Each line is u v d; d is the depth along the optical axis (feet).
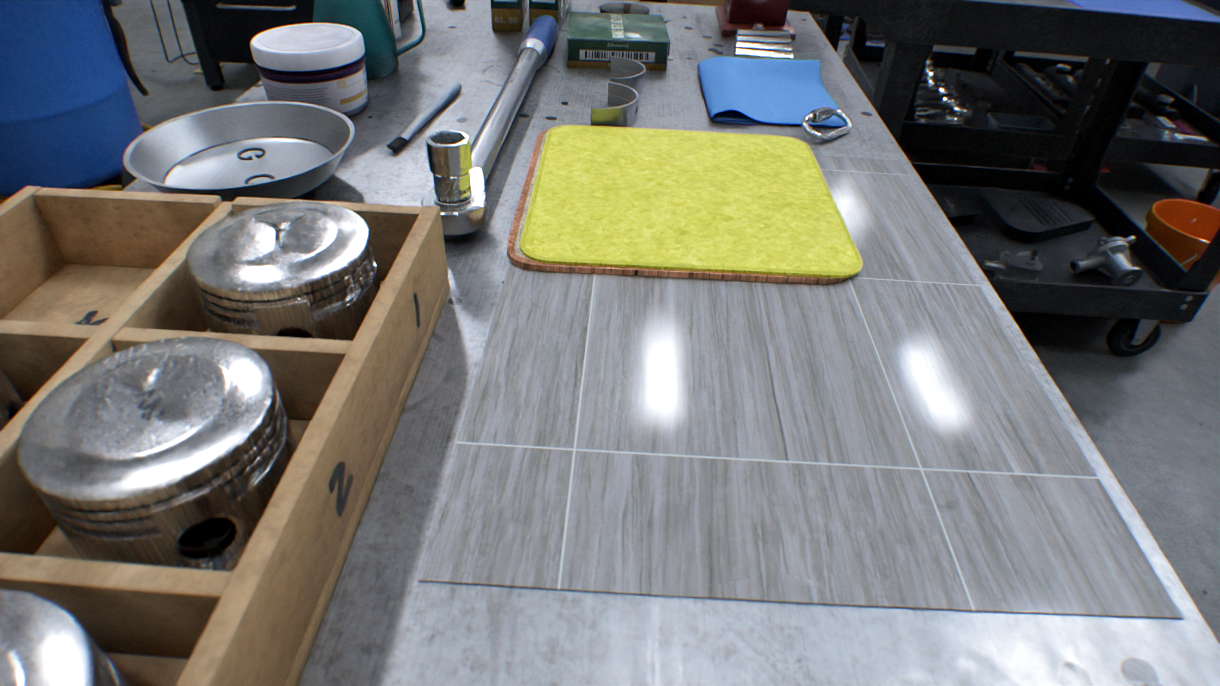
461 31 2.730
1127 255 5.788
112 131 7.003
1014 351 1.303
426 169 1.783
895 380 1.224
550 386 1.174
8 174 6.590
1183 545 4.512
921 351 1.291
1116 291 5.442
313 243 1.075
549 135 1.923
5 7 5.867
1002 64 10.023
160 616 0.707
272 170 1.667
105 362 0.859
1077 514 1.010
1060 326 6.367
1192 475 4.999
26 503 0.834
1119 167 9.280
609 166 1.788
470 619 0.850
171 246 1.308
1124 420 5.425
